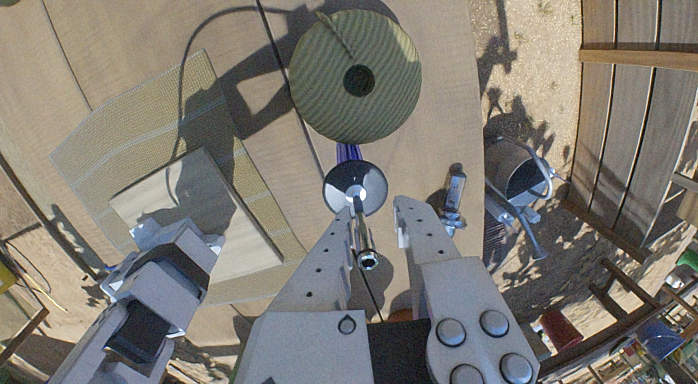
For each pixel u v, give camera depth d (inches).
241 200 8.87
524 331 70.56
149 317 4.65
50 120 6.64
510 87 35.22
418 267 2.42
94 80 6.32
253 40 6.52
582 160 39.84
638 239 29.22
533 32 31.23
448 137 8.39
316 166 8.57
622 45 24.76
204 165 7.74
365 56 4.47
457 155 8.74
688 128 18.76
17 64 5.45
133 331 4.11
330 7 6.29
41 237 41.95
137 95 6.74
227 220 8.81
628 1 21.16
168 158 7.88
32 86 5.94
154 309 4.76
